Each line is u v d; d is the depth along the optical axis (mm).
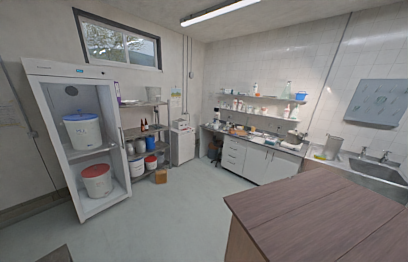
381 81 1734
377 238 589
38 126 1713
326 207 721
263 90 2640
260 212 666
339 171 1718
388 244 569
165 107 2946
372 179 1555
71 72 1327
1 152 1576
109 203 1949
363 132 1930
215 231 1789
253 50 2603
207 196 2326
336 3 1604
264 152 2320
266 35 2415
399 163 1787
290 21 2049
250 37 2589
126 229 1767
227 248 880
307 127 2321
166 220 1896
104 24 1965
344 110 1999
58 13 1597
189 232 1761
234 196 753
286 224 617
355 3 1596
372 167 1883
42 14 1524
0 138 1545
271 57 2436
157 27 2398
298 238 565
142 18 2198
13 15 1406
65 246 1138
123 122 2402
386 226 644
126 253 1531
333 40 1922
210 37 2861
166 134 3049
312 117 2229
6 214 1736
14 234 1686
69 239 1646
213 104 3505
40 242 1612
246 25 2230
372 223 653
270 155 2265
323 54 2012
